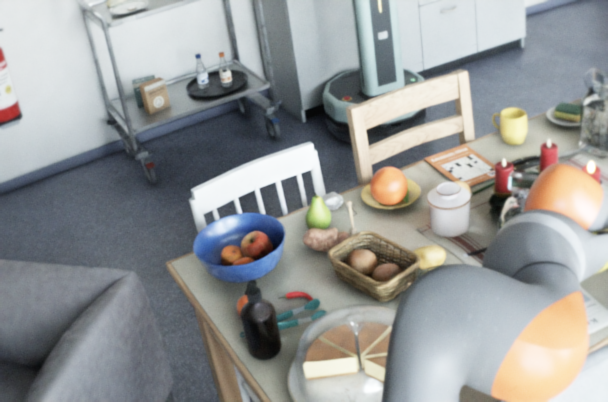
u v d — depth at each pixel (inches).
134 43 165.57
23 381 84.68
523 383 33.91
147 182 159.97
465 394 62.01
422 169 92.10
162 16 165.87
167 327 120.62
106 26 140.88
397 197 82.43
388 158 154.77
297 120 174.11
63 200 158.73
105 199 156.57
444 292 35.52
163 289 128.94
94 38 160.97
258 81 165.00
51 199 159.83
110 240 143.58
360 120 89.49
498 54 190.97
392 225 83.39
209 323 74.01
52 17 154.84
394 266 73.91
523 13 187.32
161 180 159.84
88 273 84.79
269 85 162.10
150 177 156.11
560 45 191.56
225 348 70.95
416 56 178.02
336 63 169.15
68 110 164.98
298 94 169.30
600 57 182.87
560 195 46.09
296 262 80.24
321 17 162.71
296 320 71.36
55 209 156.10
